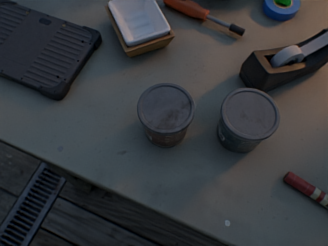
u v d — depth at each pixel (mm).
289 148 456
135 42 495
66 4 600
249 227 405
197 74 520
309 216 411
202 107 490
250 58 468
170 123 396
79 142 464
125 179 437
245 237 399
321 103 491
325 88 504
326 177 435
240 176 437
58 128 475
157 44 520
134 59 536
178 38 557
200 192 427
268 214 412
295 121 477
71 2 602
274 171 440
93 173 441
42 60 513
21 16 561
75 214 1240
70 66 505
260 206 417
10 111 490
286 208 416
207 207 417
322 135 465
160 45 531
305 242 396
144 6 558
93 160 450
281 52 466
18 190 1288
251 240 397
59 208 1252
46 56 517
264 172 439
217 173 439
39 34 538
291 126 473
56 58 513
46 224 1223
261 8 590
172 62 532
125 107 491
